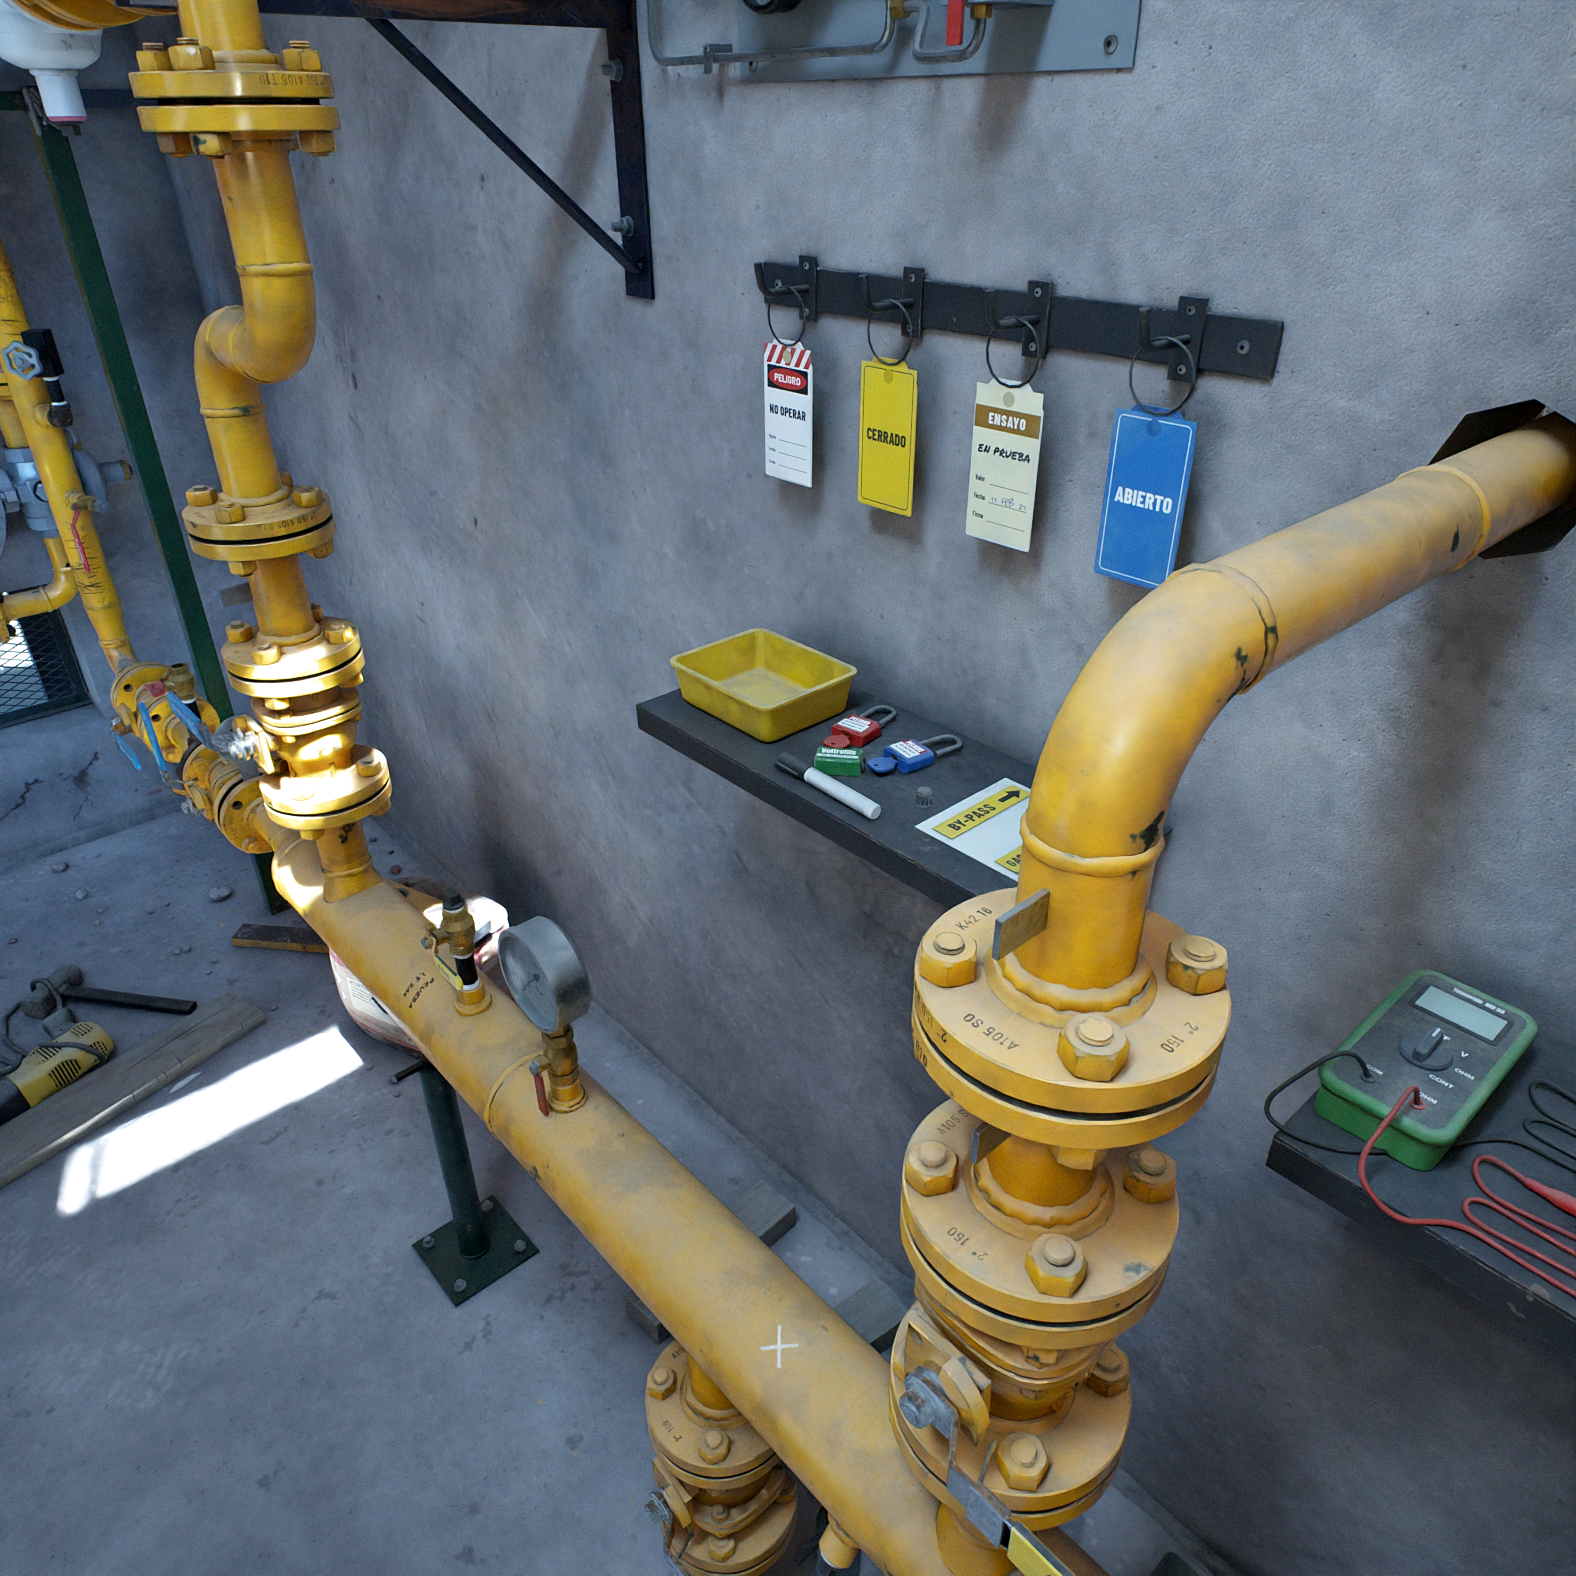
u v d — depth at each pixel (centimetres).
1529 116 66.1
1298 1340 113.2
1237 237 80.7
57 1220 179.0
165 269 241.6
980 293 97.7
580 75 127.7
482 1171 186.7
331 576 246.9
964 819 103.9
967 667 114.9
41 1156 188.2
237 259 97.5
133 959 234.6
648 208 126.7
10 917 247.4
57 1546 138.0
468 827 237.7
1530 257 68.4
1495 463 67.0
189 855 267.7
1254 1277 114.7
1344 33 71.6
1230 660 48.7
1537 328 69.4
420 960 138.0
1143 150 83.5
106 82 223.4
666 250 127.1
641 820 179.0
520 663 191.8
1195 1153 114.8
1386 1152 74.1
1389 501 60.0
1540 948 82.2
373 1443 148.4
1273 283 80.0
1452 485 63.3
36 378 196.6
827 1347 94.2
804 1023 163.3
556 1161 113.9
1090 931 51.3
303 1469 145.7
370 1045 212.3
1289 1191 107.4
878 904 140.1
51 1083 199.3
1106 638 50.6
